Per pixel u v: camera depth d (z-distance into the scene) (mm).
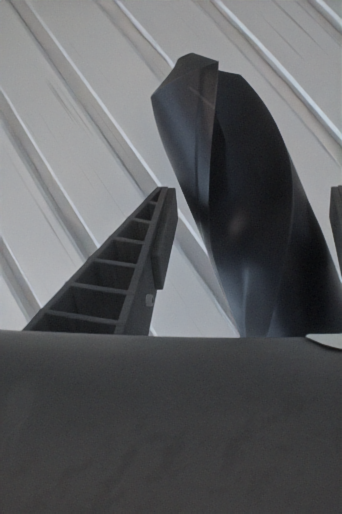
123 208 252
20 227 264
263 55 254
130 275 116
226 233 133
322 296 127
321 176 232
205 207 130
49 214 261
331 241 226
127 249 125
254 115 139
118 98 262
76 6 278
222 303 246
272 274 128
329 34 241
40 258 259
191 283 239
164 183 249
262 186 134
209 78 124
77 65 271
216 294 247
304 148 235
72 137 265
